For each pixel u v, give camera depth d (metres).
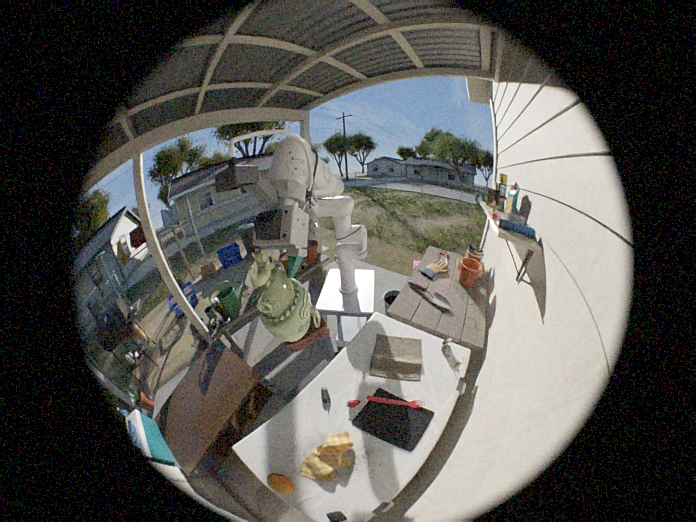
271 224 0.214
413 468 0.183
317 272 2.110
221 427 0.414
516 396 0.166
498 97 0.413
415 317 0.763
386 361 0.542
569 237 0.139
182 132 0.493
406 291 0.929
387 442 0.286
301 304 0.254
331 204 0.648
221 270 2.778
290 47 0.286
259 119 1.023
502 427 0.131
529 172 0.357
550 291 0.212
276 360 1.336
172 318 1.550
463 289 0.890
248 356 1.331
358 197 8.053
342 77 0.814
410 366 0.515
